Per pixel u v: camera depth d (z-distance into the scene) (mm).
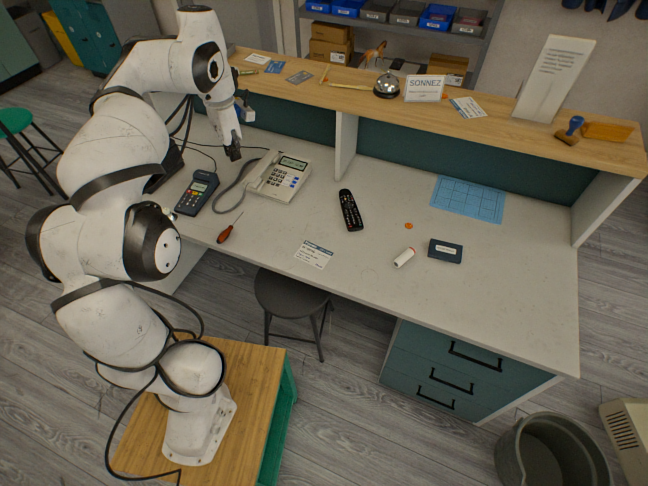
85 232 478
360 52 2619
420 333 1029
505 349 897
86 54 3064
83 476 1363
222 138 879
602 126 897
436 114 1006
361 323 1738
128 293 538
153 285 1890
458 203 1212
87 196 459
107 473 1368
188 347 708
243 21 2825
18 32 3053
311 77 1146
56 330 1738
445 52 2390
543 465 1359
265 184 1253
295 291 1339
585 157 881
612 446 1400
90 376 1598
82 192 459
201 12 670
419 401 1513
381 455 1392
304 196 1246
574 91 2259
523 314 956
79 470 1375
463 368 1085
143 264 480
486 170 1220
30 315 1790
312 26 2314
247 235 1140
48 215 499
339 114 1072
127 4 2783
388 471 1359
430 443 1415
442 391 1291
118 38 2805
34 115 2918
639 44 1967
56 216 496
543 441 1399
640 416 1319
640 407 1338
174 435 877
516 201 1217
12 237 2110
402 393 1534
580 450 1240
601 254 1975
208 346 754
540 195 1209
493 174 1221
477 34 1930
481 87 2464
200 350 709
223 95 796
